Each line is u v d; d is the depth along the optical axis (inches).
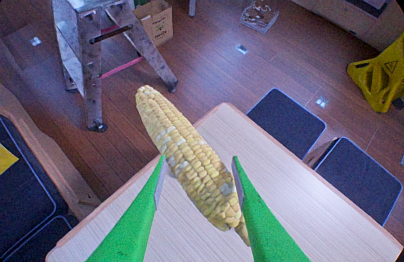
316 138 37.37
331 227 18.89
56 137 51.17
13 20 70.97
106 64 63.95
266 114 38.78
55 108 55.09
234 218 6.44
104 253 3.91
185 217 18.36
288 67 69.61
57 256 16.17
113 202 18.47
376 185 33.50
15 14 72.64
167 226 17.90
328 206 19.80
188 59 67.66
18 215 27.37
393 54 54.99
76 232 16.90
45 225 27.31
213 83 63.54
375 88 62.20
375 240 18.58
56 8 39.17
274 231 4.38
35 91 57.20
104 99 57.68
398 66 54.25
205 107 59.02
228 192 6.52
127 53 66.89
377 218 31.10
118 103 57.40
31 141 36.69
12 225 26.71
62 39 44.42
